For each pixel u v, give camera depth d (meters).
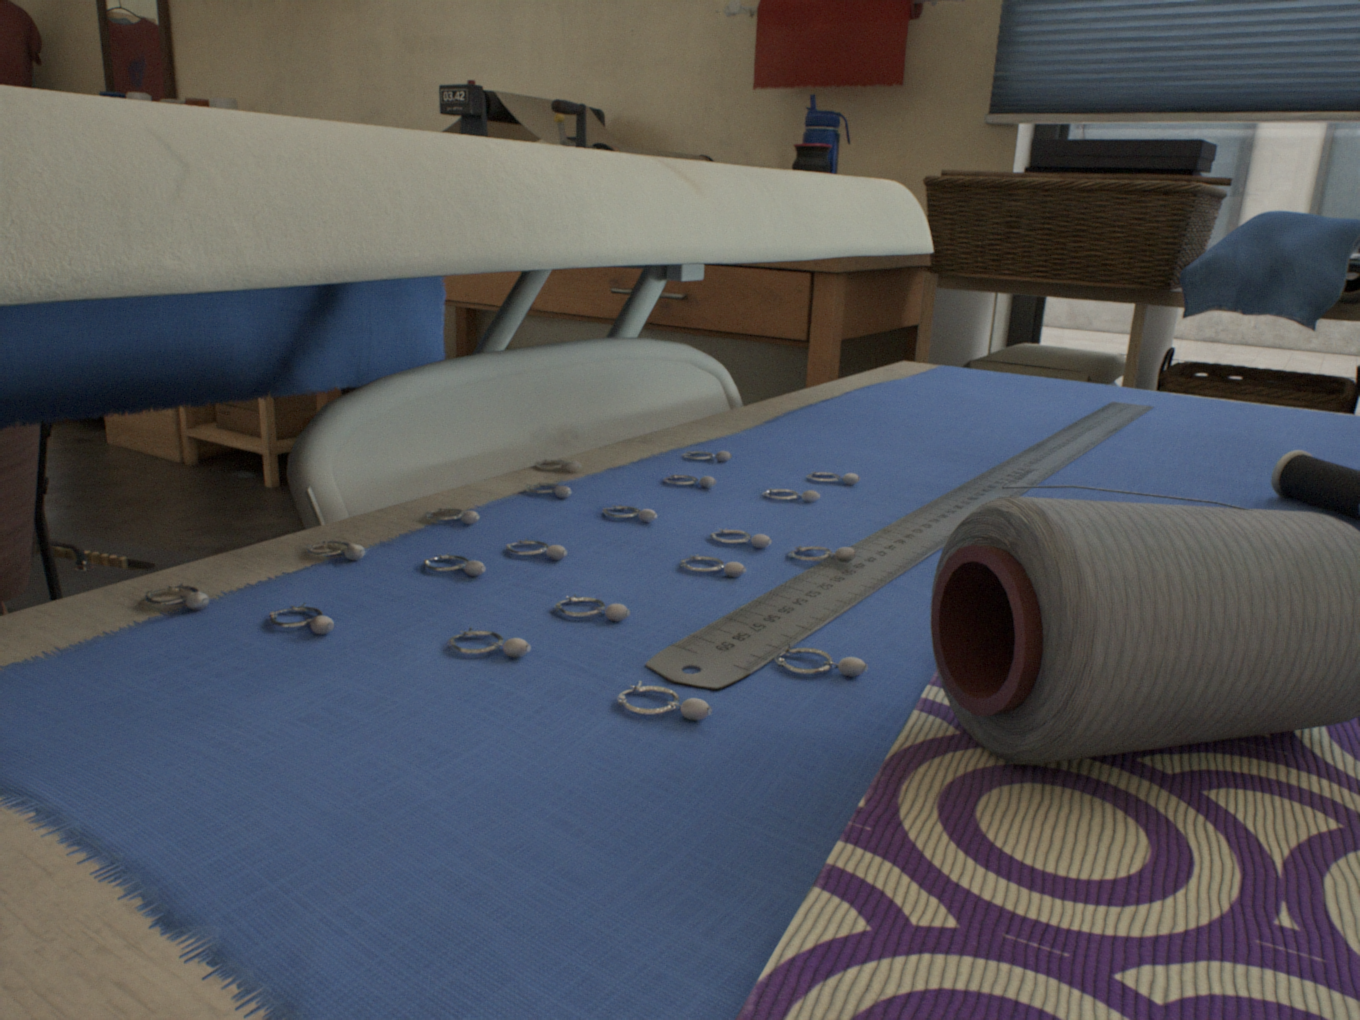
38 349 0.754
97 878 0.209
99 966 0.186
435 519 0.441
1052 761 0.248
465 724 0.275
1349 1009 0.182
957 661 0.268
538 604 0.358
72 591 1.571
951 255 1.845
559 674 0.306
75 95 0.317
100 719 0.270
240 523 2.784
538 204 0.456
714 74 2.511
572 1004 0.181
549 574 0.387
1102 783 0.252
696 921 0.204
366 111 3.157
